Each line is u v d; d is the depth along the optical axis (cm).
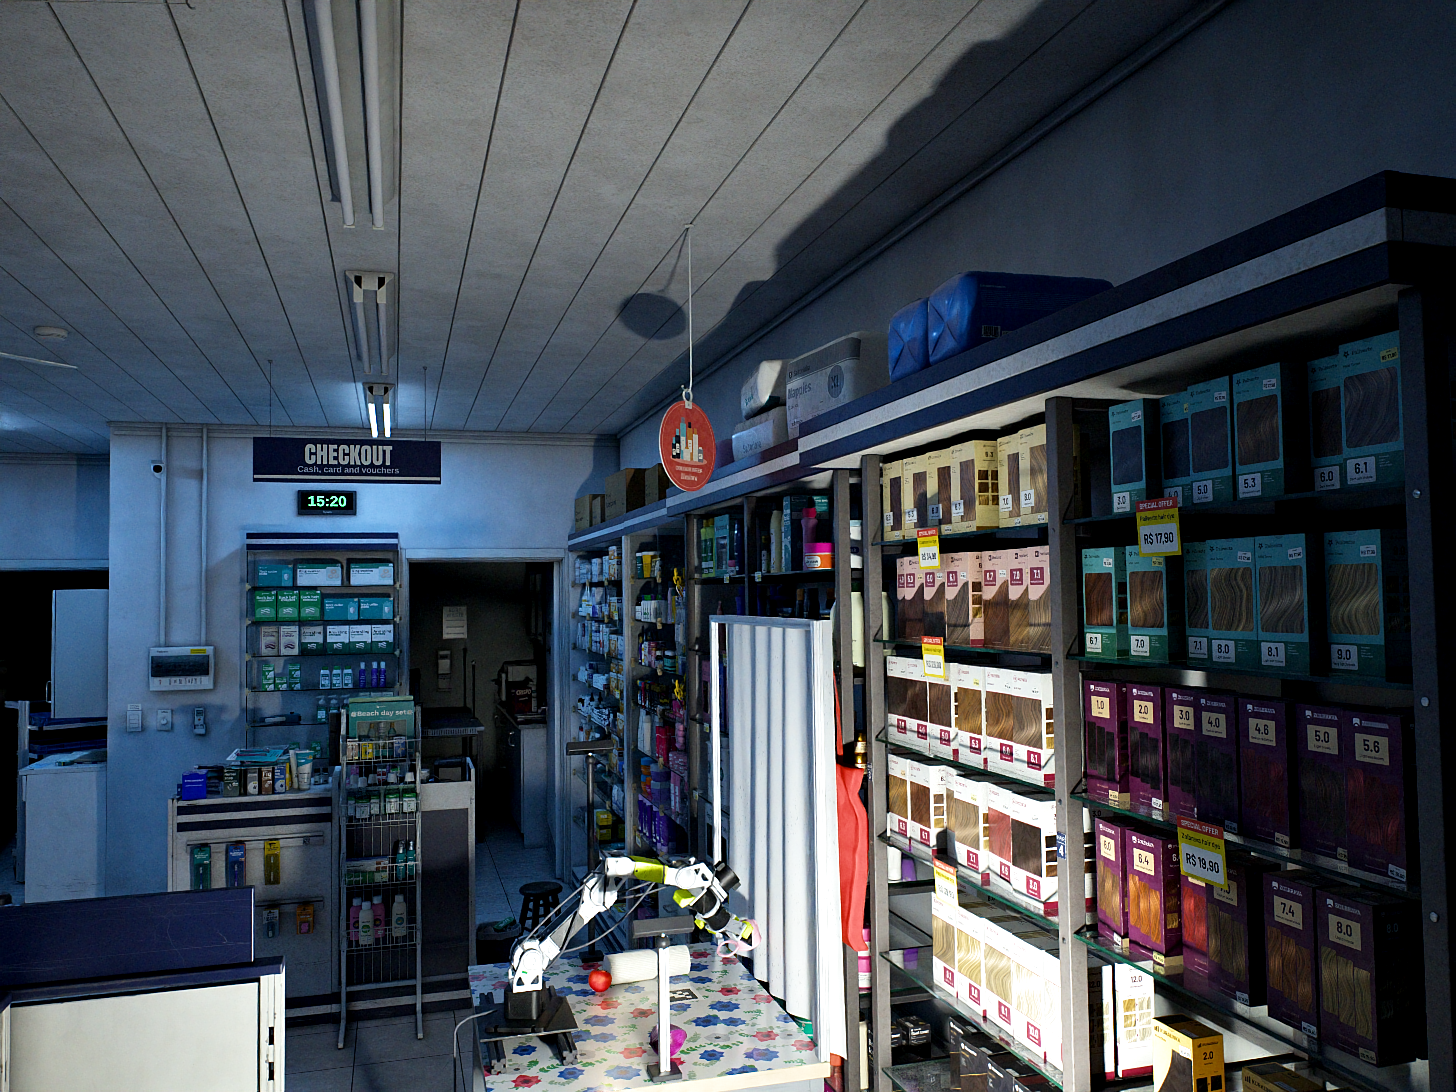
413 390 580.9
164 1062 160.6
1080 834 169.2
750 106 248.0
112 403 606.2
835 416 243.4
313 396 593.9
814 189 299.6
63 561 802.4
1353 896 124.3
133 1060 159.5
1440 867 108.3
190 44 216.8
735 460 358.6
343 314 423.9
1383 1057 119.9
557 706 746.1
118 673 662.3
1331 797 126.5
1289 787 131.4
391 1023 494.1
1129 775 162.1
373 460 513.2
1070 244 250.1
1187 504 150.8
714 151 272.9
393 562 702.8
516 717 885.4
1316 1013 127.5
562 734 739.0
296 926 492.4
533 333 458.9
